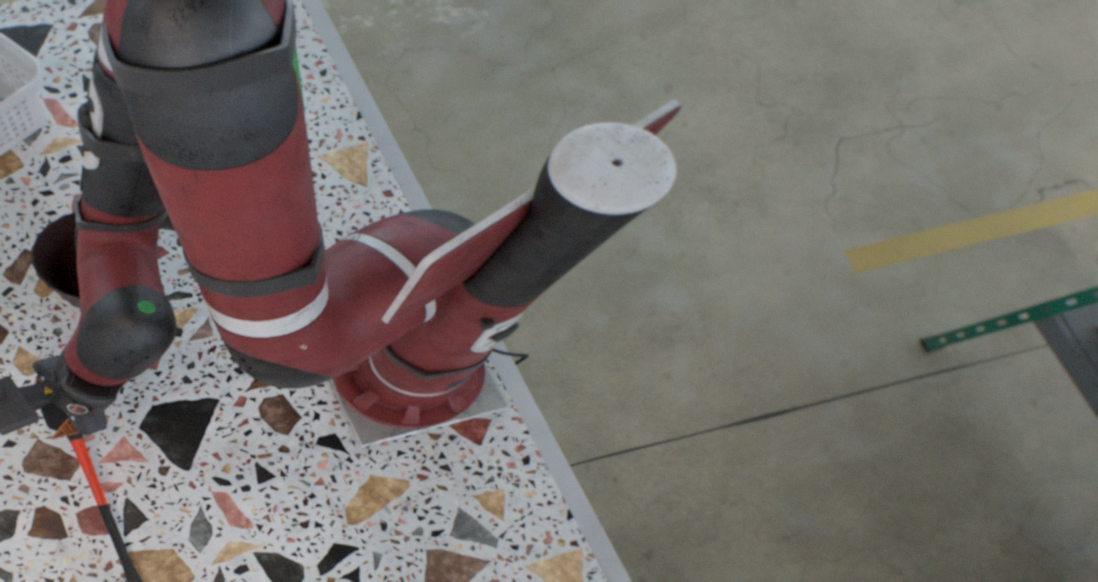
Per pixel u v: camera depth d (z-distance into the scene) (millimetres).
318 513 1097
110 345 782
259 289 608
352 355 777
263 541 1089
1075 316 1686
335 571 1080
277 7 430
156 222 803
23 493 1103
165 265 1178
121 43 431
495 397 1123
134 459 1114
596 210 533
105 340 780
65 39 1263
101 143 662
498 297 717
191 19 406
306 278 606
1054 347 1706
